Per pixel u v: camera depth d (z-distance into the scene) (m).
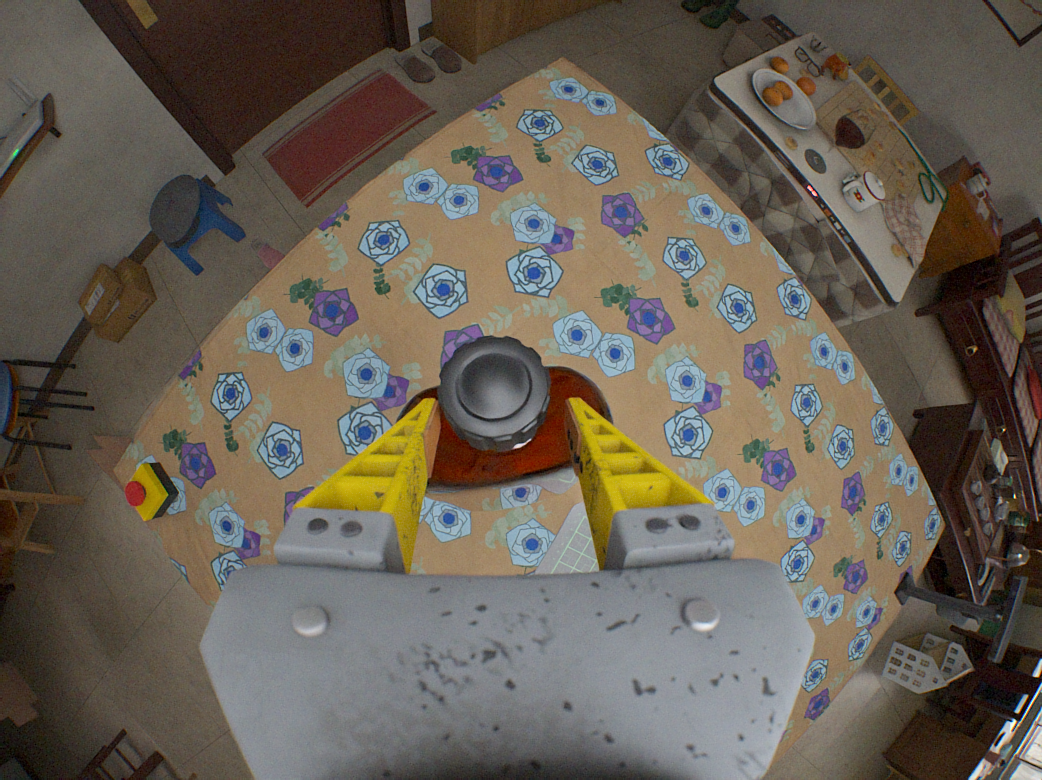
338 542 0.075
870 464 0.710
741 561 0.070
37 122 0.445
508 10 1.367
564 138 0.694
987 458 1.206
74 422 1.262
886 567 0.699
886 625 0.689
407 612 0.059
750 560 0.070
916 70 1.194
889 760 1.489
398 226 0.648
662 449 0.661
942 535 1.294
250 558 0.574
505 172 0.675
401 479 0.097
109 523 1.251
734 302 0.700
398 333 0.633
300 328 0.617
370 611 0.058
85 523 1.227
